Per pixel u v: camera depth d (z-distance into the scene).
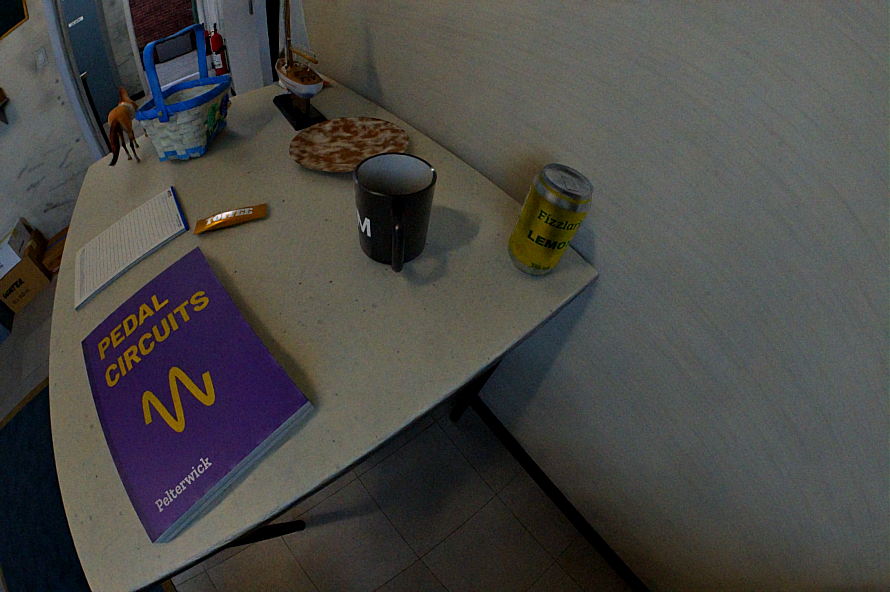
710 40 0.153
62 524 0.441
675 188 0.271
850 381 0.150
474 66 0.386
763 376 0.256
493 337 0.312
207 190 0.378
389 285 0.328
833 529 0.158
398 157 0.306
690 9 0.146
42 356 0.731
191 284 0.268
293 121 0.494
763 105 0.149
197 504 0.172
